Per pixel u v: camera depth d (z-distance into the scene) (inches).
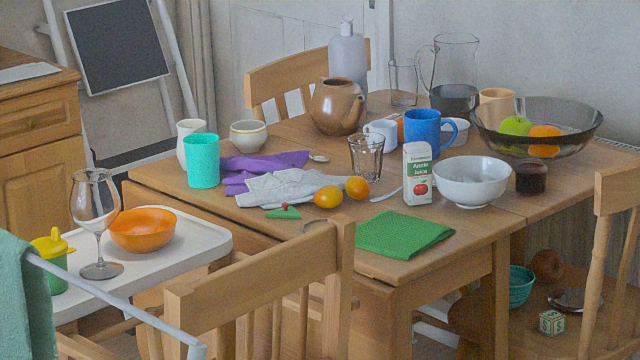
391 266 90.56
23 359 43.72
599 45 116.34
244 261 78.45
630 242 97.88
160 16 159.06
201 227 97.32
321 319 87.03
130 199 109.79
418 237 94.06
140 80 148.10
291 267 81.11
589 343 99.84
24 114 129.02
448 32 129.21
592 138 117.77
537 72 122.36
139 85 159.36
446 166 102.29
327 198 99.76
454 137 109.84
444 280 94.88
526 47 122.50
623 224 115.15
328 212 100.09
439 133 109.58
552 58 120.61
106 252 93.99
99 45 145.35
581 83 118.96
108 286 88.66
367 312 90.97
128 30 147.99
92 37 144.92
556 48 119.95
